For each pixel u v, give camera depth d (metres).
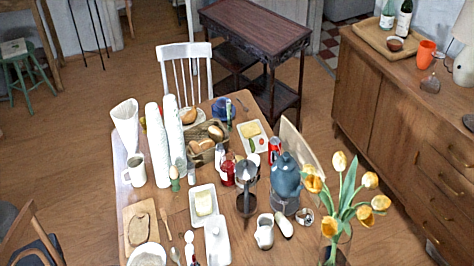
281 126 1.795
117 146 1.808
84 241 2.375
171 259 1.343
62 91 3.645
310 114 3.198
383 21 2.432
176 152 1.557
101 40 4.116
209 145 1.713
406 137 2.134
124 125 1.562
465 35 1.812
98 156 2.945
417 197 2.089
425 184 2.009
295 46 2.394
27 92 3.331
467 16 1.799
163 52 2.308
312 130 3.043
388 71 2.116
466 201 1.779
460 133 1.726
